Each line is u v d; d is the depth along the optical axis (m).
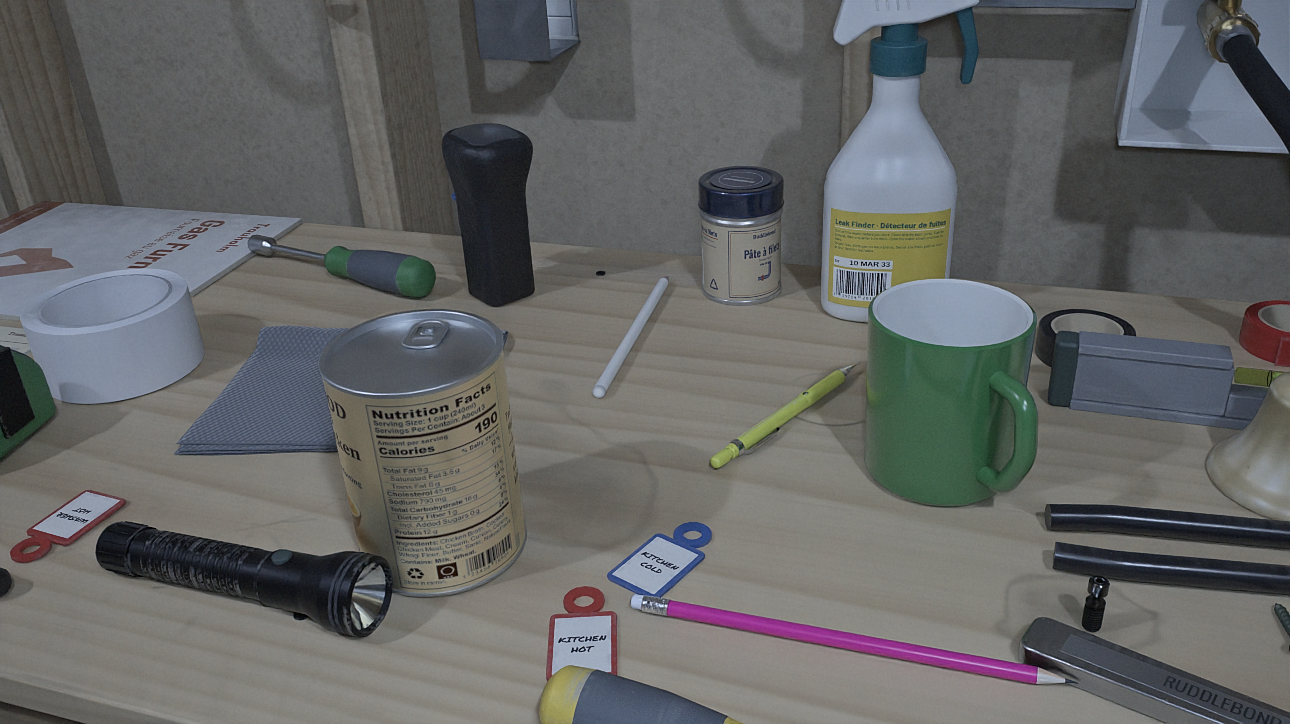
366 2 0.849
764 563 0.522
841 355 0.700
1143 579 0.492
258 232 0.930
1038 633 0.456
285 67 1.004
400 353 0.499
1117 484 0.564
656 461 0.603
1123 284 0.853
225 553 0.508
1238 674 0.446
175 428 0.660
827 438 0.615
